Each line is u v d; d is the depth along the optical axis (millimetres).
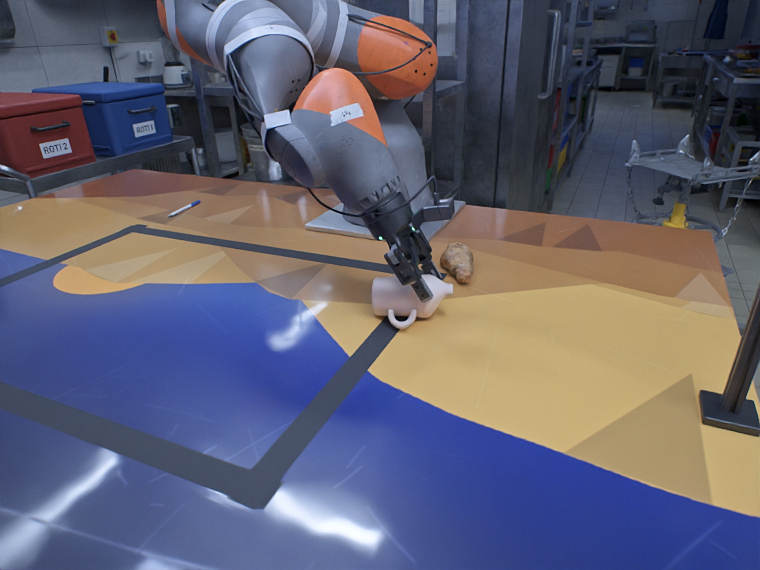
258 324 880
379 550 496
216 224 1336
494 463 590
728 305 900
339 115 731
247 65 787
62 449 626
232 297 971
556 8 2839
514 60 2193
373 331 850
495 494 552
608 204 4053
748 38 7691
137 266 1109
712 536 501
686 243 1151
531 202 3184
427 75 1113
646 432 629
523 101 2424
